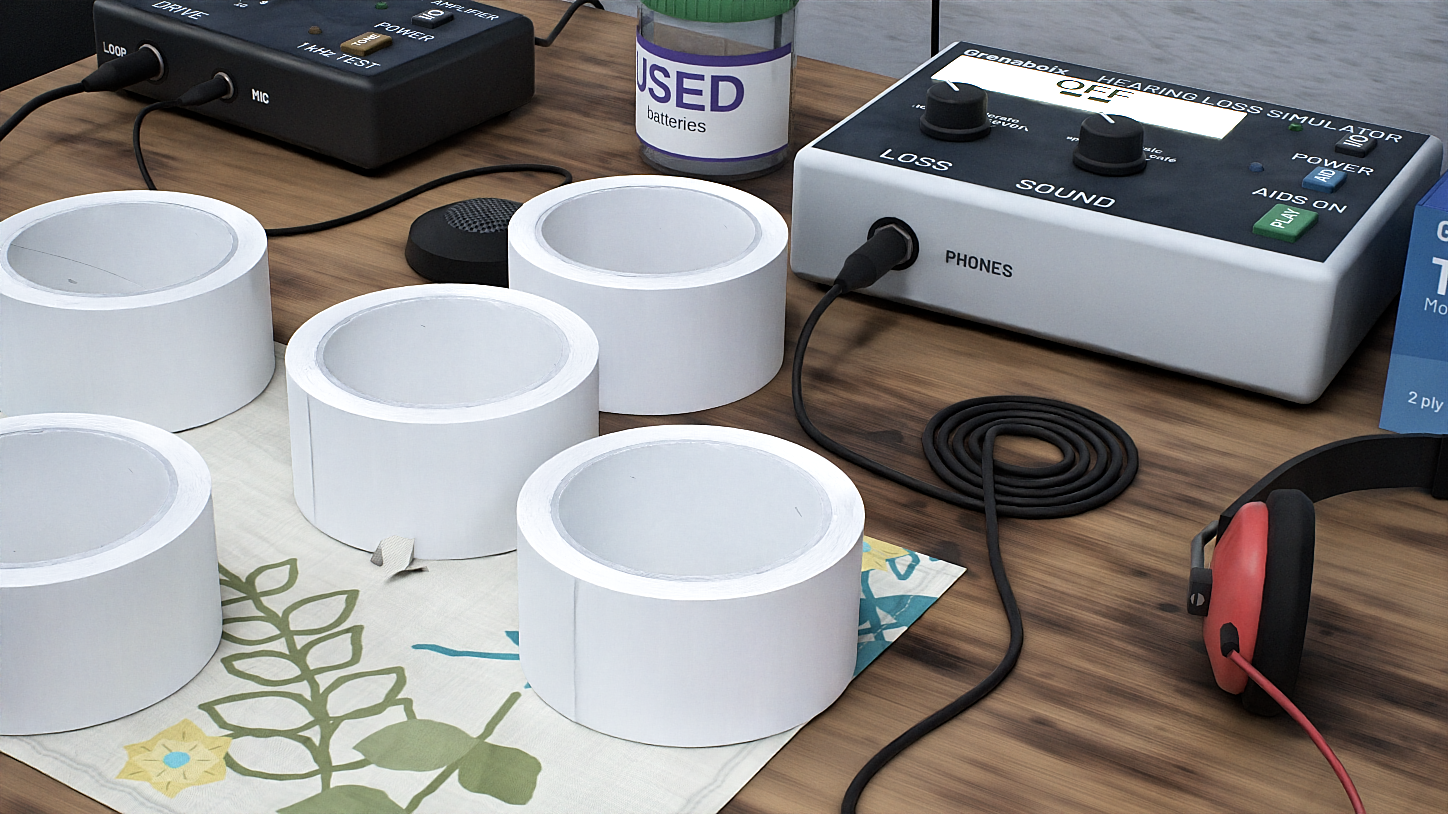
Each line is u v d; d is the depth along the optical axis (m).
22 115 1.062
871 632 0.767
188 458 0.751
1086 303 0.919
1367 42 1.094
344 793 0.691
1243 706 0.731
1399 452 0.844
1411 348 0.874
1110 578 0.799
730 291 0.876
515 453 0.787
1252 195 0.925
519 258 0.889
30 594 0.689
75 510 0.777
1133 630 0.773
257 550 0.801
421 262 0.980
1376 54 1.094
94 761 0.701
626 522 0.773
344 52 1.073
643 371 0.880
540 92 1.162
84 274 0.921
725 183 1.073
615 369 0.880
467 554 0.797
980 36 1.195
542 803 0.689
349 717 0.722
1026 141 0.966
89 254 0.919
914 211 0.939
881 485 0.848
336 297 0.966
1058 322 0.928
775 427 0.883
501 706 0.728
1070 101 1.004
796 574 0.701
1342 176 0.935
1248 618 0.702
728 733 0.711
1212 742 0.722
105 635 0.703
